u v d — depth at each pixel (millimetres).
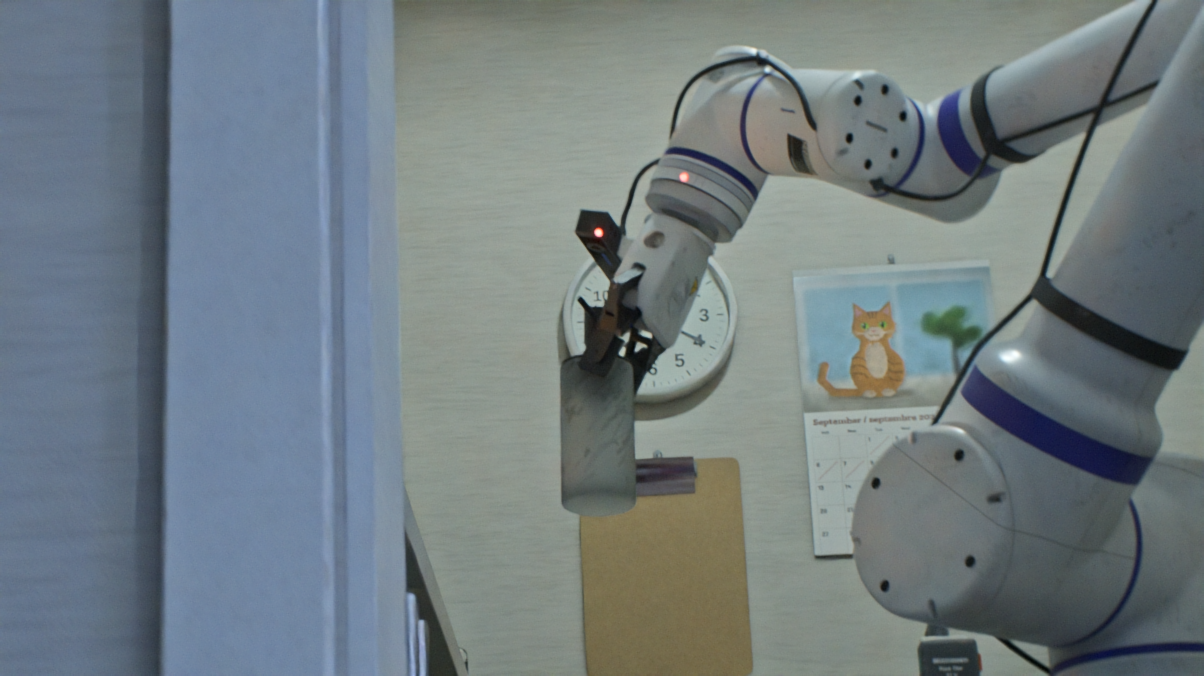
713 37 3370
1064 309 1712
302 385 874
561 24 3403
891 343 3188
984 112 2014
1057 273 1737
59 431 896
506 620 3135
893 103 2011
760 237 3266
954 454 1746
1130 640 1827
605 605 3119
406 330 3281
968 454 1735
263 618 847
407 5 3440
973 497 1724
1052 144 2011
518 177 3335
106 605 872
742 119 2077
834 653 3073
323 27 921
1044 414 1702
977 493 1721
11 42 951
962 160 2054
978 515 1717
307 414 870
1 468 894
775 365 3205
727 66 2123
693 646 3088
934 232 3240
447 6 3432
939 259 3227
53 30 951
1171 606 1828
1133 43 1686
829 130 1985
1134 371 1701
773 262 3252
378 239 941
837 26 3354
